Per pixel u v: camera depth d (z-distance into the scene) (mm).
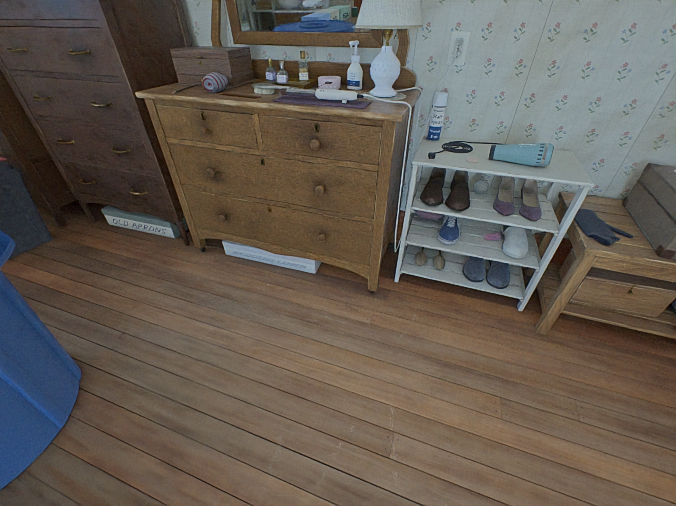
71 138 1638
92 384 1156
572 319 1398
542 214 1270
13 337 869
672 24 1025
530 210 1238
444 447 985
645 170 1193
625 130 1222
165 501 877
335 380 1167
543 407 1085
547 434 1018
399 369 1203
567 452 973
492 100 1315
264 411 1076
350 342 1302
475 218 1257
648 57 1086
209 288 1562
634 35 1068
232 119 1207
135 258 1756
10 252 779
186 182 1492
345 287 1565
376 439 1004
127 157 1575
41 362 960
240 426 1037
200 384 1158
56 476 926
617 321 1236
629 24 1057
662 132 1188
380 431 1024
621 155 1272
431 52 1291
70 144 1669
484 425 1038
